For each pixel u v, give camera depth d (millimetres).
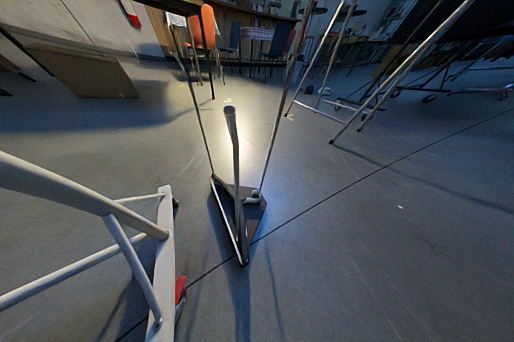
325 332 357
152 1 1476
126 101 1340
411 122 1450
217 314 357
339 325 368
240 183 677
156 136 941
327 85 2868
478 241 576
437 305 427
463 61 5625
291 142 1026
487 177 855
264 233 503
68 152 755
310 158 886
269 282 404
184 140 933
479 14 1113
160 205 455
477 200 724
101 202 210
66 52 1183
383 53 7069
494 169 913
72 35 2777
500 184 819
